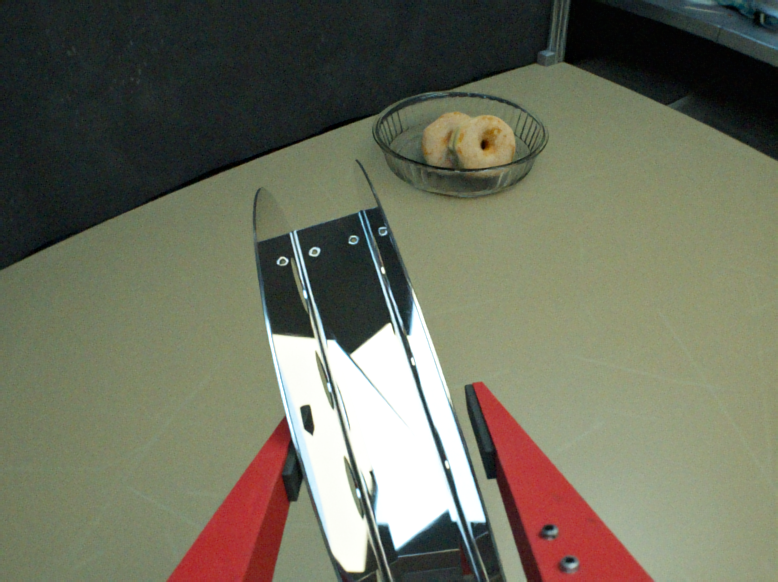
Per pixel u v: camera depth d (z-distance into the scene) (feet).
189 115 2.526
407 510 0.654
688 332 1.877
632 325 1.912
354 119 6.641
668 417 1.628
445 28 3.125
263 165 2.775
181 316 2.012
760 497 1.401
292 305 0.574
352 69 2.920
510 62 3.611
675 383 1.720
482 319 1.959
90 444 1.610
